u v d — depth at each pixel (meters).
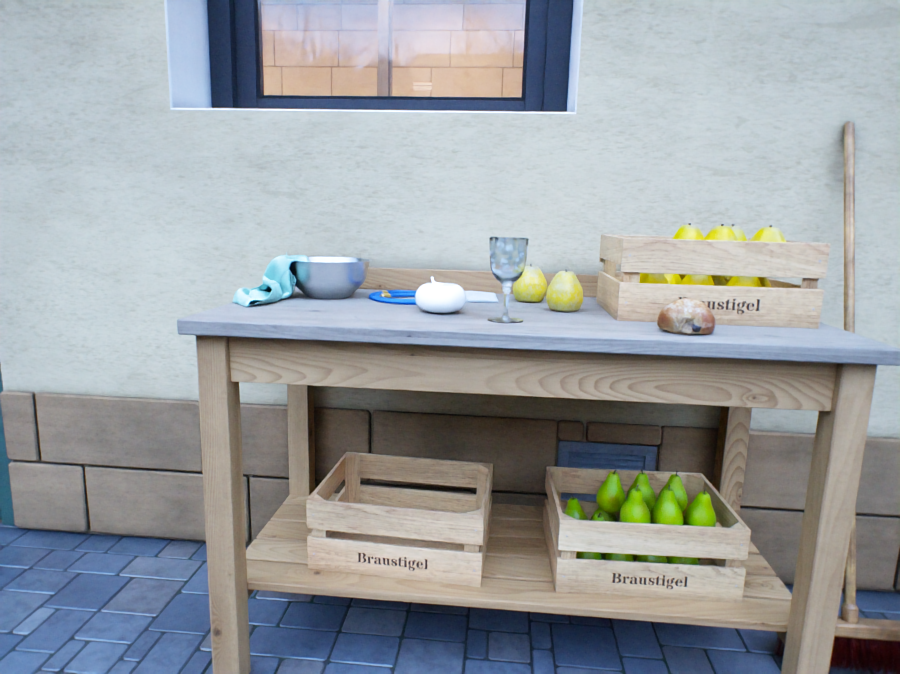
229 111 1.702
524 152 1.651
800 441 1.708
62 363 1.890
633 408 1.752
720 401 1.151
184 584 1.733
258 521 1.906
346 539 1.533
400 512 1.366
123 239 1.799
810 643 1.207
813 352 1.075
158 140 1.735
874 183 1.586
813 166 1.591
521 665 1.449
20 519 1.985
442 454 1.812
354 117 1.675
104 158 1.759
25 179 1.792
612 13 1.568
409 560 1.384
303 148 1.702
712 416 1.736
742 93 1.575
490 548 1.535
